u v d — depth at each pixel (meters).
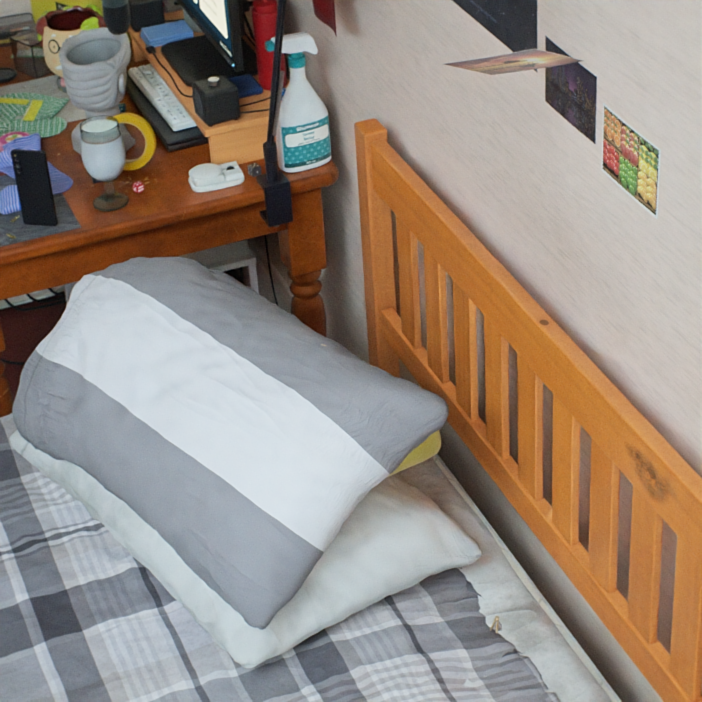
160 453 2.586
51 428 2.809
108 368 2.705
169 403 2.599
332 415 2.504
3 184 3.411
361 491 2.499
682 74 2.140
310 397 2.518
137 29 3.744
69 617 2.700
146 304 2.732
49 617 2.707
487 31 2.664
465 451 3.258
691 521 2.253
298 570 2.484
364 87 3.268
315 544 2.479
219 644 2.556
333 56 3.394
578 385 2.483
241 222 3.407
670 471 2.274
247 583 2.482
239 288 2.802
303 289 3.545
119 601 2.720
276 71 3.199
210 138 3.372
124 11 3.243
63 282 3.329
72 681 2.587
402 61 3.043
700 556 2.254
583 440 2.720
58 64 3.675
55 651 2.635
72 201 3.341
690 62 2.114
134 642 2.642
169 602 2.712
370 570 2.624
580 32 2.370
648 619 2.480
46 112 3.631
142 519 2.672
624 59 2.271
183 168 3.425
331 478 2.482
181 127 3.500
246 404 2.529
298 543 2.472
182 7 3.632
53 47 3.658
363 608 2.629
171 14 3.823
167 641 2.647
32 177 3.212
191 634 2.654
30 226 3.269
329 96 3.482
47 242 3.223
